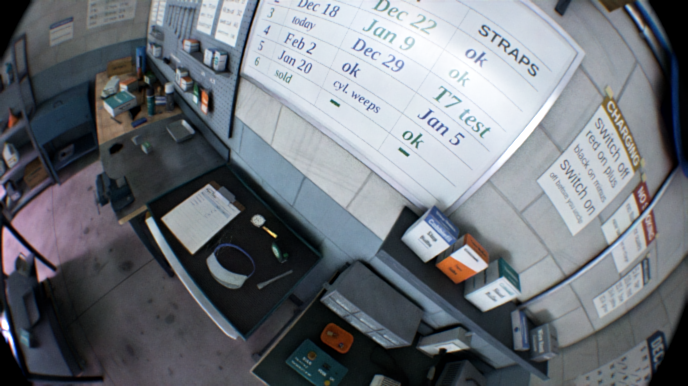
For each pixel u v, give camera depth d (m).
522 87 0.288
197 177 0.820
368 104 0.506
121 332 0.664
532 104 0.289
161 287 1.074
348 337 0.706
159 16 0.864
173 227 0.629
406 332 0.646
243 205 0.852
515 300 0.505
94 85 0.950
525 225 0.414
